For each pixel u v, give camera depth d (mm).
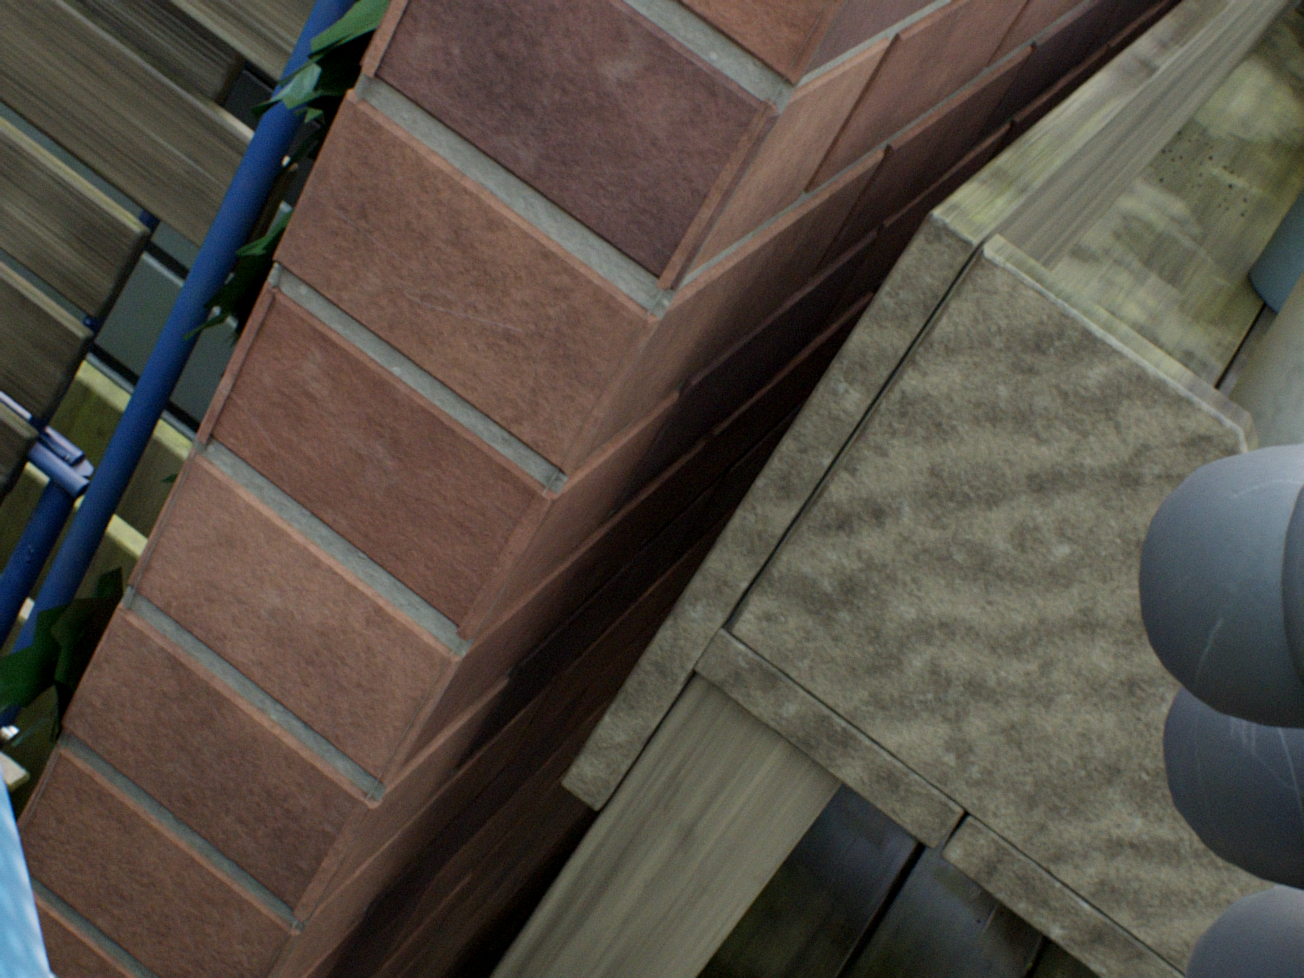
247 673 771
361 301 691
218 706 781
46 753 1292
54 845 845
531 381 677
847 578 726
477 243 666
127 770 812
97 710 807
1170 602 91
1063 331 664
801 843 1610
